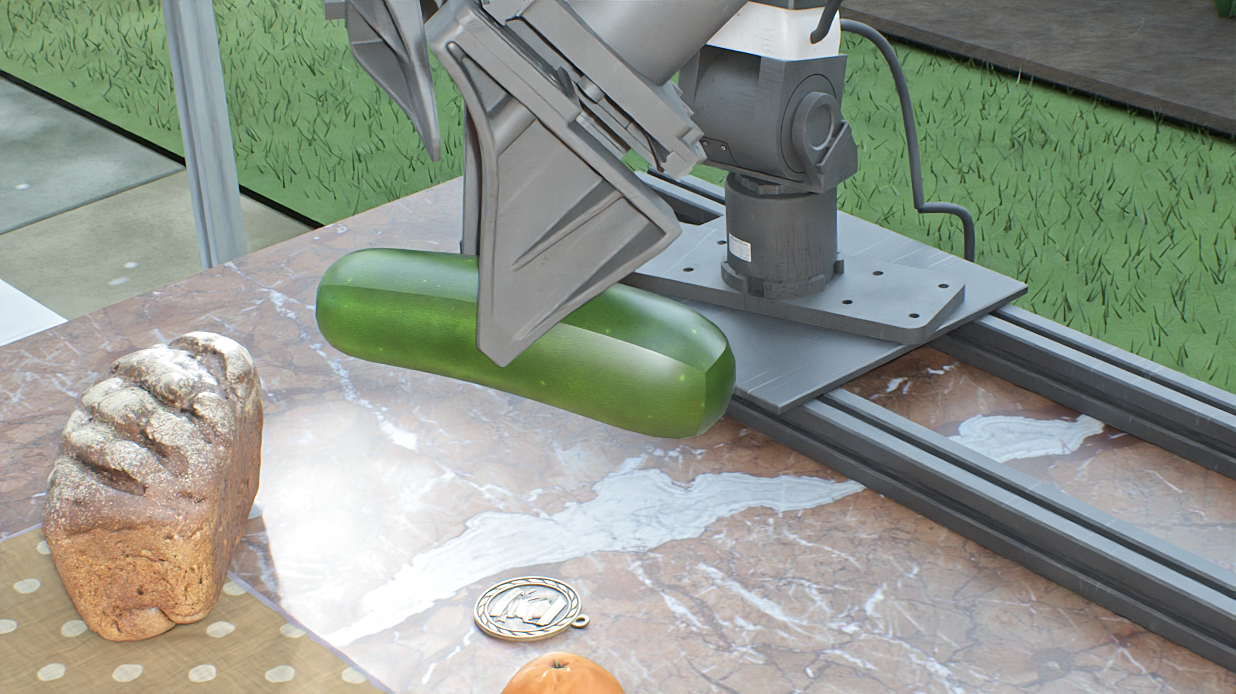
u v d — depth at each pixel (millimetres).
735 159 1200
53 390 1291
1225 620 982
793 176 1193
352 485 1178
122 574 1026
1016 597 1053
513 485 1169
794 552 1098
